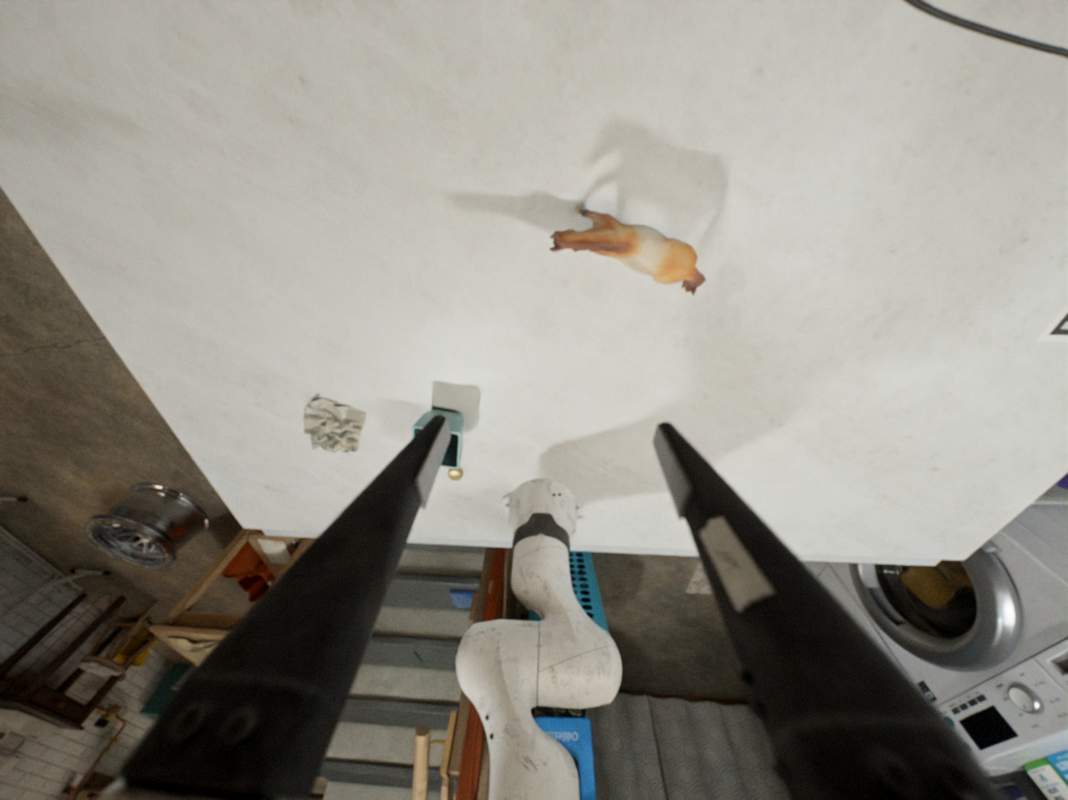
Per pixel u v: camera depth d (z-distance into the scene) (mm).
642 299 548
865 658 57
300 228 516
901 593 1457
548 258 521
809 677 56
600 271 528
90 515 2272
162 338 634
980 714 1102
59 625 2814
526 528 692
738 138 430
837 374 600
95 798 3033
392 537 83
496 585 1447
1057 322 529
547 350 606
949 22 361
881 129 416
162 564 2054
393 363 637
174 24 398
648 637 2776
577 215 487
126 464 1966
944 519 785
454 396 670
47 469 2033
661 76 402
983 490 730
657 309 555
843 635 61
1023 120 403
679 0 367
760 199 464
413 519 96
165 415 739
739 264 511
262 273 557
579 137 438
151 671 3520
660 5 370
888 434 664
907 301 526
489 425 705
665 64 396
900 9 361
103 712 3052
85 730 2994
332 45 402
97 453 1928
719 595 77
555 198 477
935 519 786
